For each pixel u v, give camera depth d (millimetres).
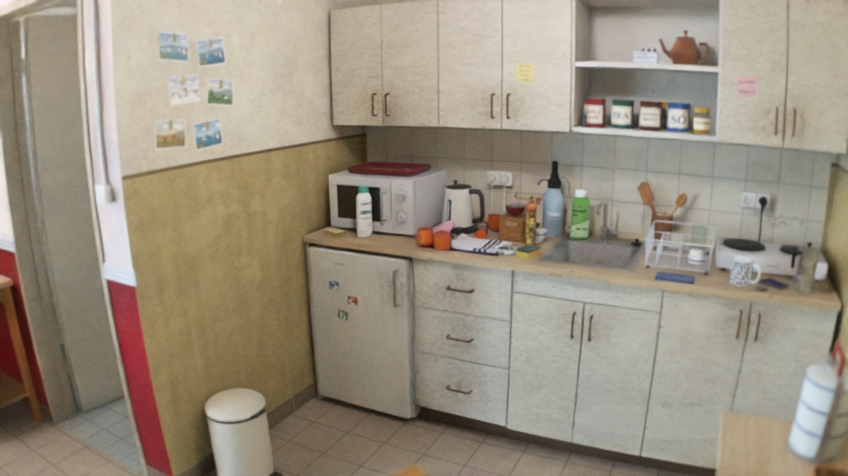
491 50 2486
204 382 2367
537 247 2472
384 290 2685
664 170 2571
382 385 2826
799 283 1936
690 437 2219
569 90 2380
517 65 2451
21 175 2410
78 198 2662
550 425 2497
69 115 2553
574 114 2428
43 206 2517
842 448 1230
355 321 2804
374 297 2720
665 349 2192
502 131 2877
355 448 2632
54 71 2447
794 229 2356
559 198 2718
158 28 1957
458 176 3040
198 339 2320
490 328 2513
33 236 2496
